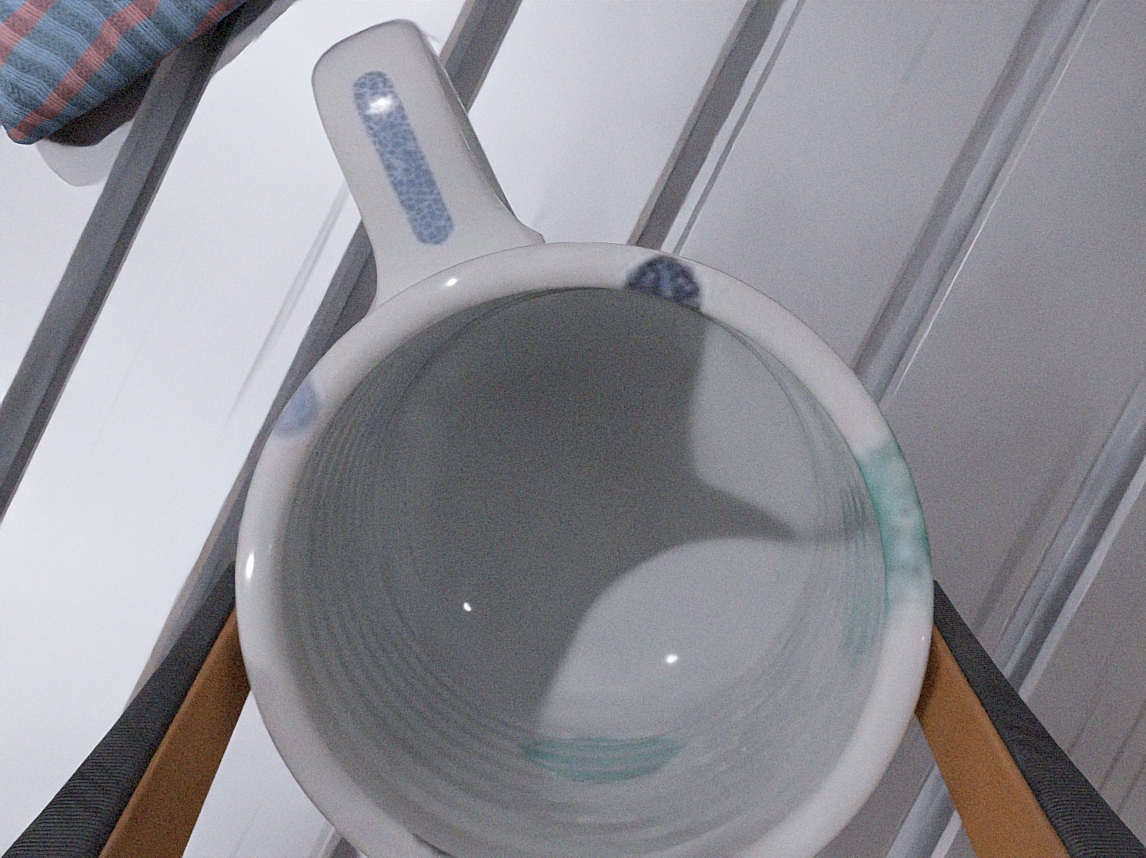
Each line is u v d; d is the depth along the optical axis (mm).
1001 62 184
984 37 184
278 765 196
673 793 129
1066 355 185
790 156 187
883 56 185
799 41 186
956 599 188
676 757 145
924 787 201
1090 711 187
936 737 106
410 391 171
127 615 197
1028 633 196
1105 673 187
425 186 107
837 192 186
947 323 186
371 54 107
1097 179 184
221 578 112
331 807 100
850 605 125
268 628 100
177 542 196
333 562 133
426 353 152
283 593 104
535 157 189
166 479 195
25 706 198
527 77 189
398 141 105
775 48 187
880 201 186
